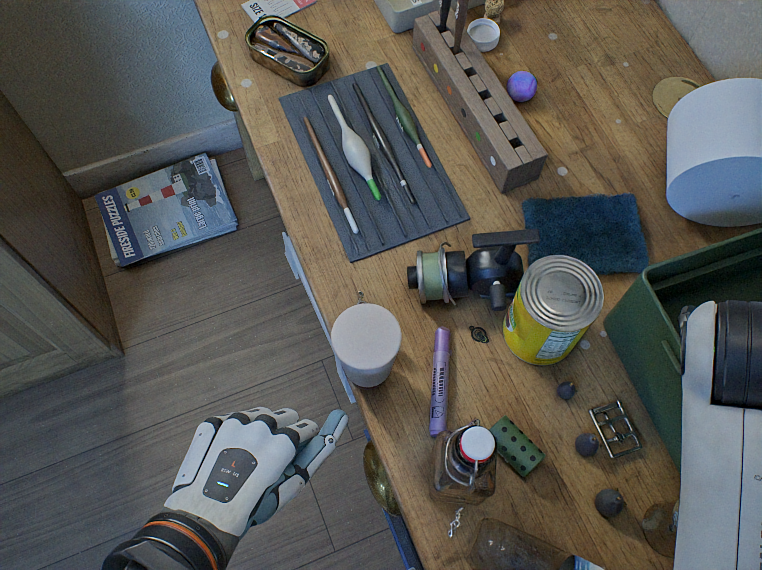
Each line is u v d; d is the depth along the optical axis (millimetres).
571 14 919
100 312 1479
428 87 868
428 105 857
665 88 869
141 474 1454
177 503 484
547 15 918
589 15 918
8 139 1273
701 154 700
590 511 662
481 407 703
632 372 701
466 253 774
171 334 1581
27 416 1502
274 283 1634
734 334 439
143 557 423
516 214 794
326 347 1570
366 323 622
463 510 652
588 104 858
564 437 691
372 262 768
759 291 751
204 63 1519
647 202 802
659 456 684
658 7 924
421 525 656
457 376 716
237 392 1526
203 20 912
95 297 1484
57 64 1372
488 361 723
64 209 1502
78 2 1275
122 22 1348
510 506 664
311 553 1393
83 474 1453
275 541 1401
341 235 779
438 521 658
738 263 685
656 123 847
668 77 876
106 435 1487
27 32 1287
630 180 814
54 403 1514
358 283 758
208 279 1637
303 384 1535
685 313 662
